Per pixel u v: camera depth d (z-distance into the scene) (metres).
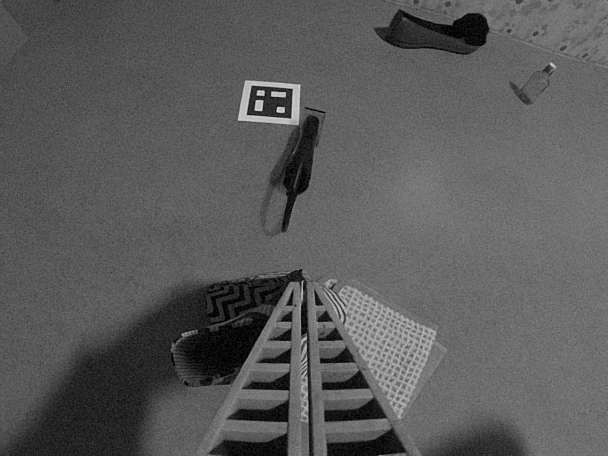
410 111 0.501
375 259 0.388
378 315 0.343
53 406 0.270
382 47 0.570
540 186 0.478
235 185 0.407
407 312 0.355
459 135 0.495
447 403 0.323
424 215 0.422
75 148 0.405
